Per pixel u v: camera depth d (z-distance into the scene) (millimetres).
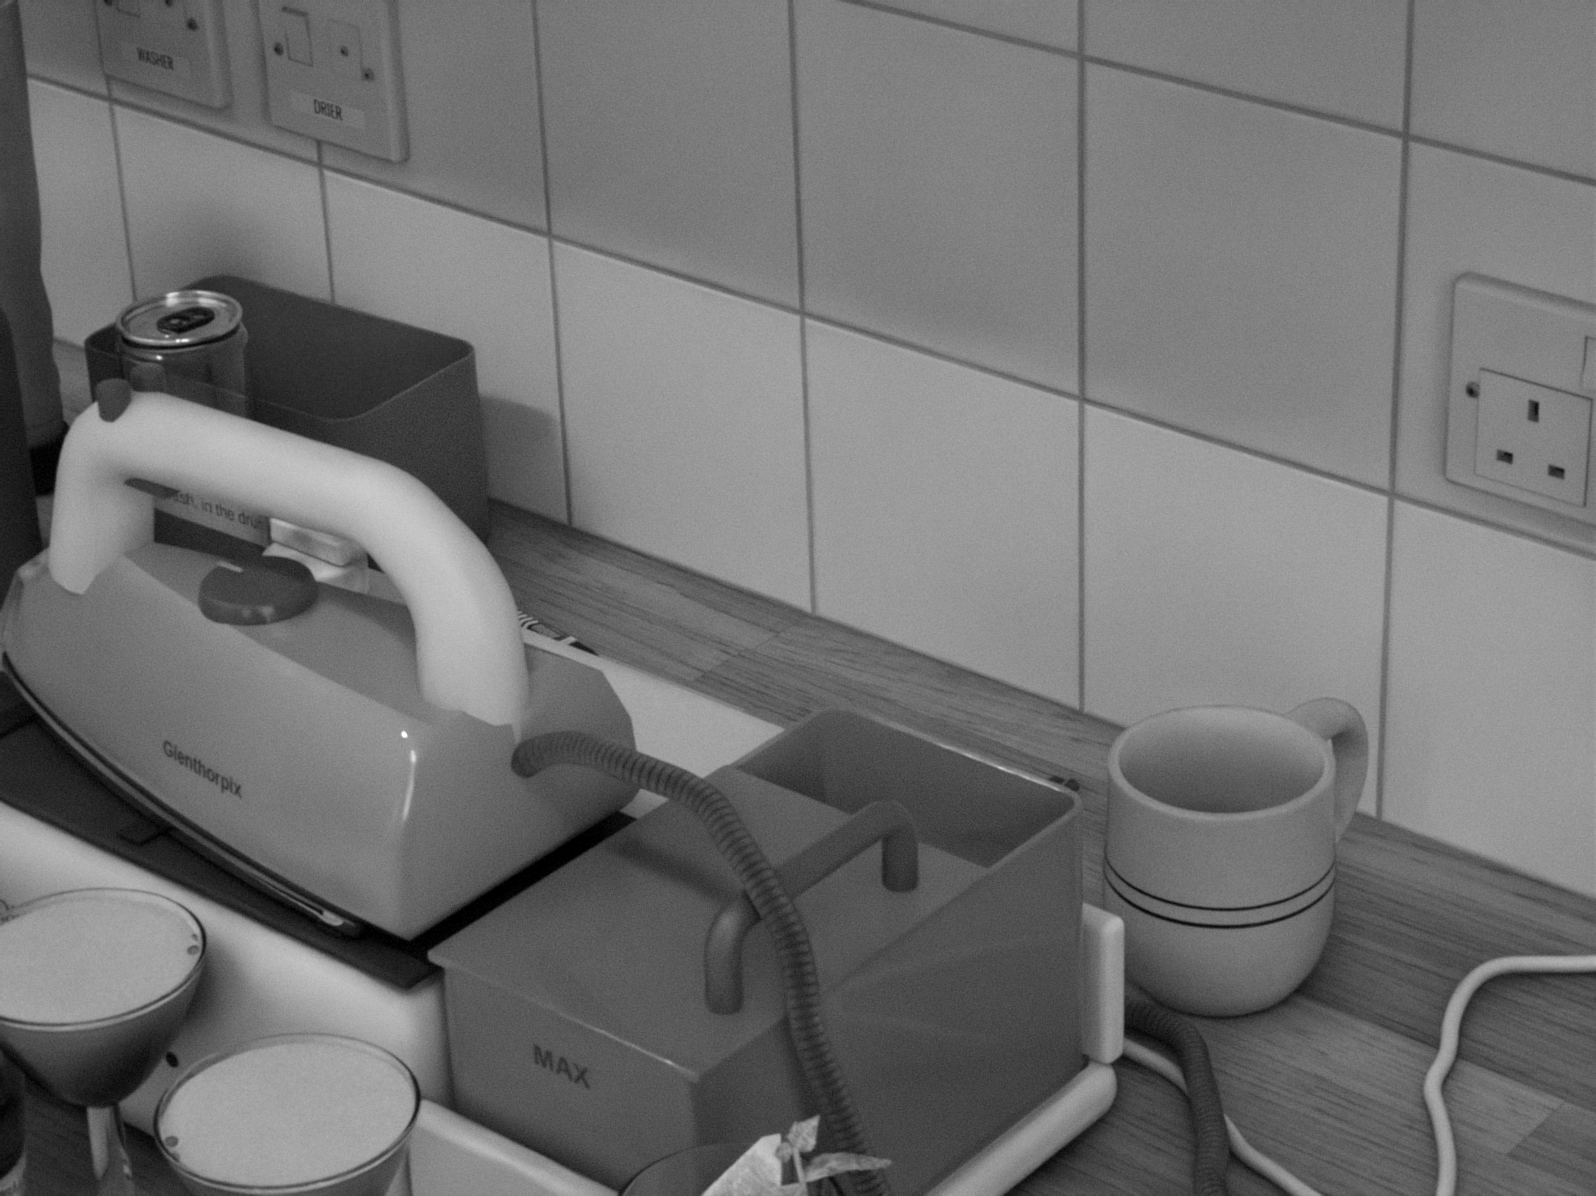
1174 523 1634
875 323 1700
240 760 1349
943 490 1713
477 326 1870
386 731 1310
